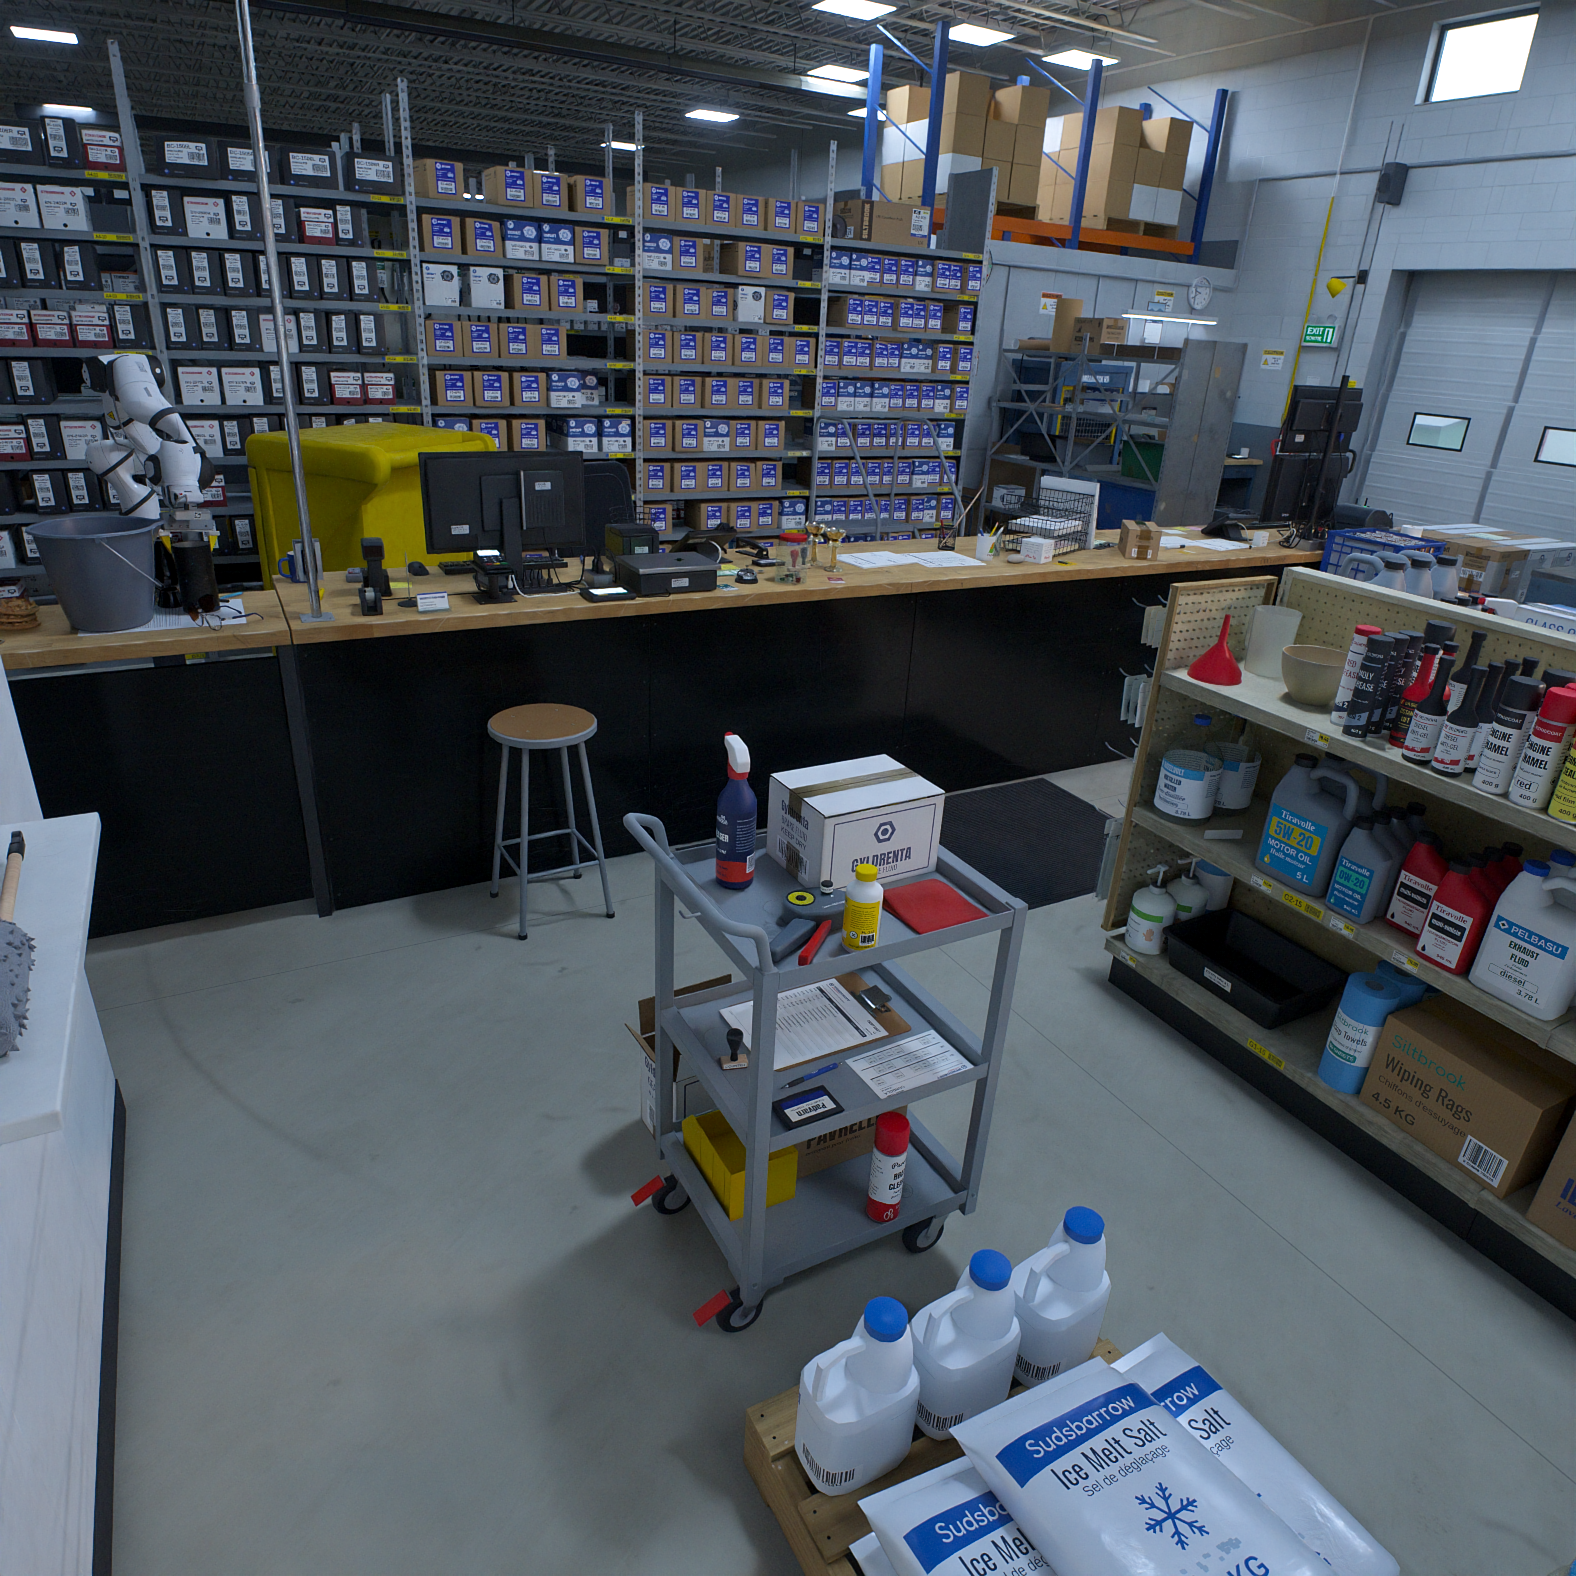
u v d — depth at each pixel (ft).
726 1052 6.642
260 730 9.941
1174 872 10.508
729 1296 6.476
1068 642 14.656
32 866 4.975
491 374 17.233
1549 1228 6.931
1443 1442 6.122
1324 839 8.009
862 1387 5.163
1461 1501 5.794
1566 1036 6.645
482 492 11.060
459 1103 8.421
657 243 17.770
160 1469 5.603
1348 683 7.845
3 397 14.369
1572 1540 5.603
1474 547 24.003
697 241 18.097
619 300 23.864
